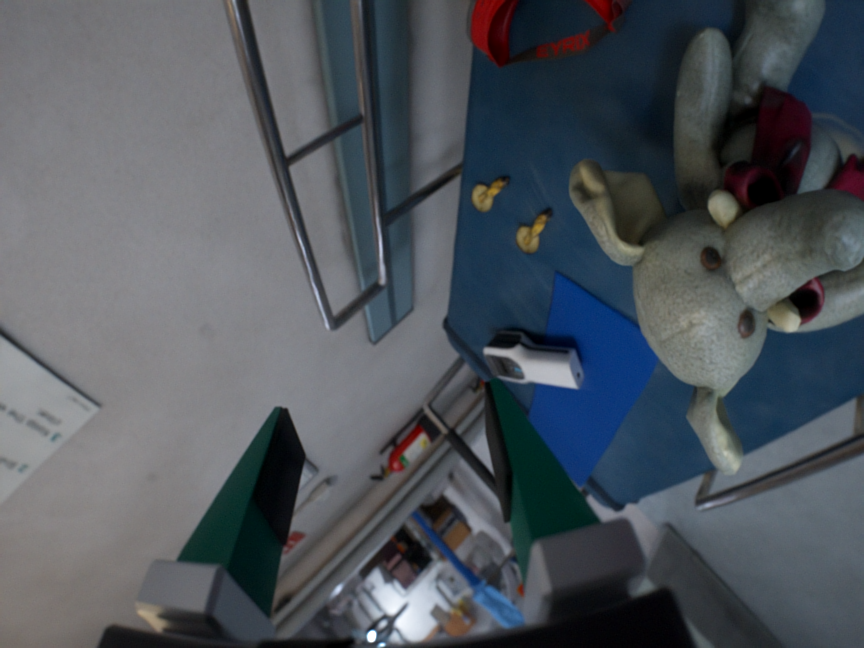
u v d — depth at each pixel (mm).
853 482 834
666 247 181
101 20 215
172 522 716
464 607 7052
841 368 237
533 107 387
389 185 665
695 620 1604
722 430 169
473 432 2190
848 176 141
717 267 161
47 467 376
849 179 140
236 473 88
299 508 1323
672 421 462
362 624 6066
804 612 1231
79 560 505
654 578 1736
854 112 157
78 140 254
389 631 4799
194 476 703
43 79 200
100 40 224
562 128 373
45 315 300
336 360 926
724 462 169
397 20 453
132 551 638
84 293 334
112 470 494
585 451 684
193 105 337
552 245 484
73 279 315
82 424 403
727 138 204
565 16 296
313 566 1771
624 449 585
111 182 304
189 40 292
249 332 622
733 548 1504
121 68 254
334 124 494
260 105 306
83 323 349
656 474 549
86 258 318
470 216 595
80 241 303
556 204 440
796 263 126
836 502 915
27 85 191
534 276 547
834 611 1065
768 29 158
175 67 297
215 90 348
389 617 5006
